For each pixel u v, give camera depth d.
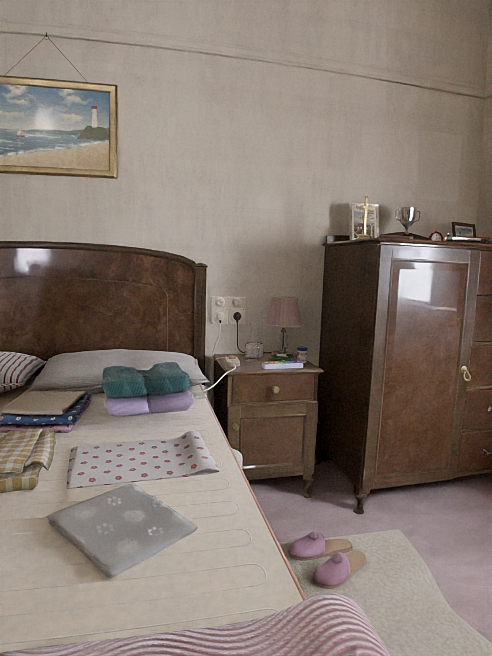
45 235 1.962
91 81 1.907
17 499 0.898
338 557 1.484
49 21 1.828
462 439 1.996
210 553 0.753
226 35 2.011
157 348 2.094
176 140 2.033
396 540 1.707
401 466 1.916
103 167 1.969
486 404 1.999
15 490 0.922
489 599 1.394
